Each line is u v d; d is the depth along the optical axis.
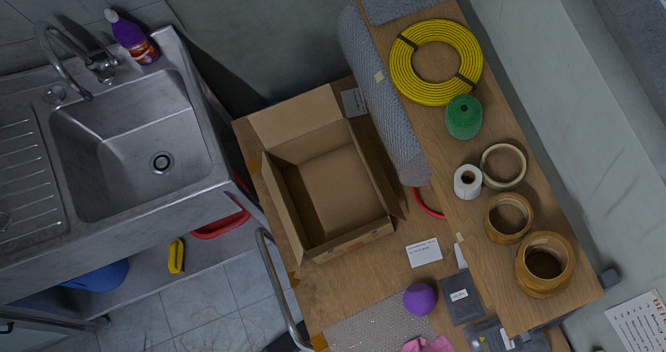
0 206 1.712
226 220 2.372
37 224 1.697
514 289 1.072
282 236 1.750
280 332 2.449
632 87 0.847
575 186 1.134
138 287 2.303
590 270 1.080
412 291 1.619
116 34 1.684
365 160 1.634
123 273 2.287
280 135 1.633
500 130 1.160
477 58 1.190
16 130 1.777
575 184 1.129
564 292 1.069
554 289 1.023
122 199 1.935
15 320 2.006
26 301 2.000
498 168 1.138
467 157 1.145
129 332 2.455
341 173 1.800
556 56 0.979
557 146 1.141
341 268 1.722
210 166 1.966
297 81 2.358
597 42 0.868
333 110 1.643
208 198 1.774
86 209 1.764
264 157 1.648
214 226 2.365
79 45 1.754
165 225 1.816
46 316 2.103
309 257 1.460
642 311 1.058
